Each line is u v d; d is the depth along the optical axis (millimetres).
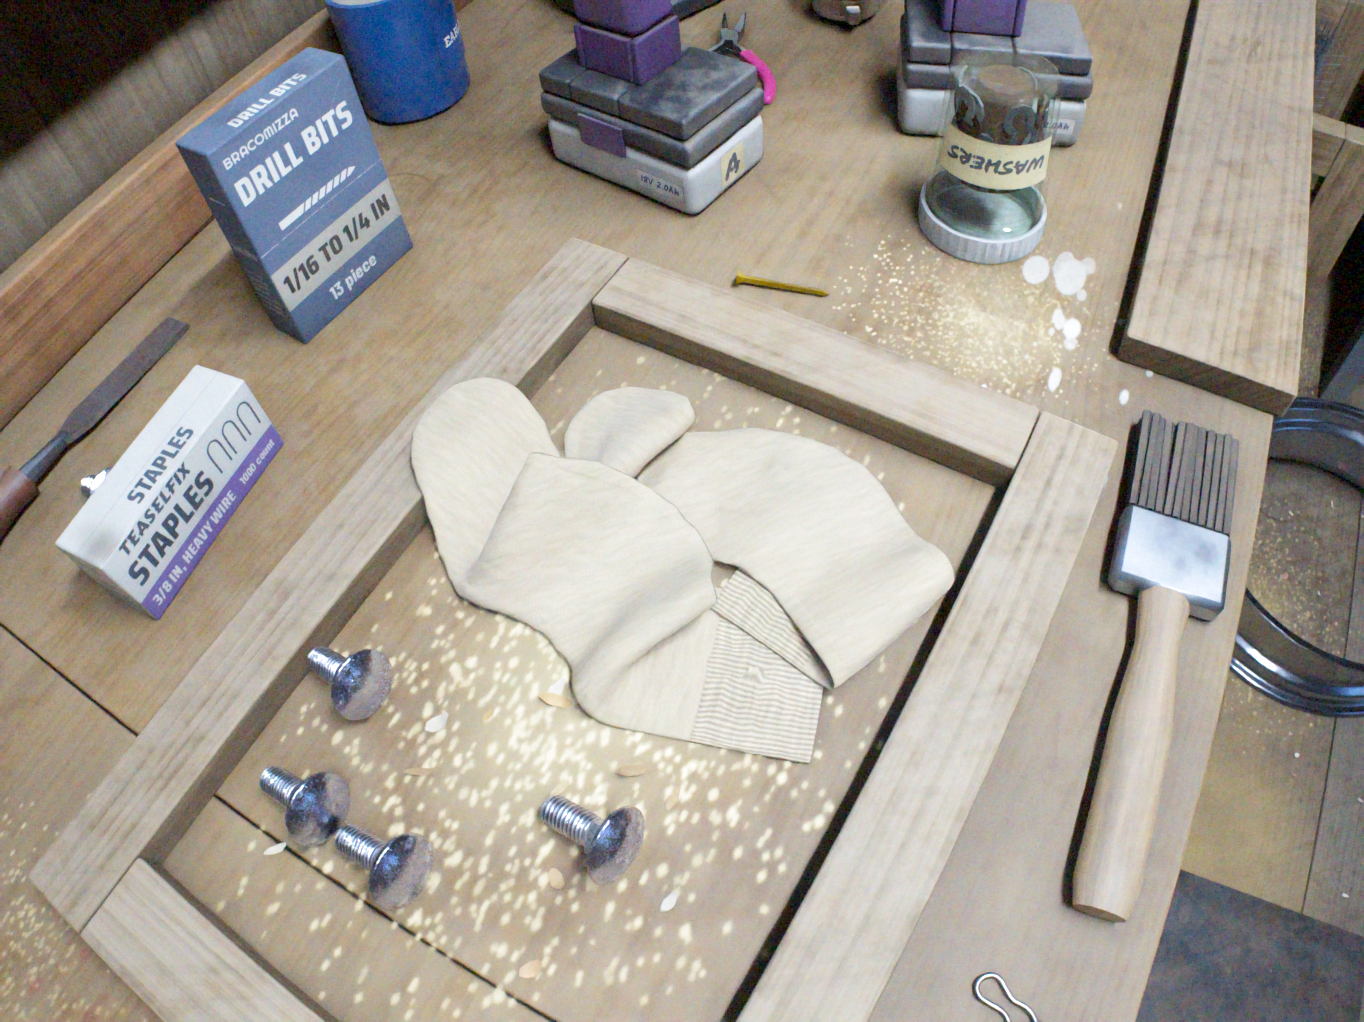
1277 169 495
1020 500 381
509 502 388
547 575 390
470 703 370
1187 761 331
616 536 399
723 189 527
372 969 313
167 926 306
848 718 355
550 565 390
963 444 399
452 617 393
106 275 512
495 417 429
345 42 560
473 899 326
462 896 327
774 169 545
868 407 415
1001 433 401
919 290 479
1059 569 361
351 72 589
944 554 372
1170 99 571
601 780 348
